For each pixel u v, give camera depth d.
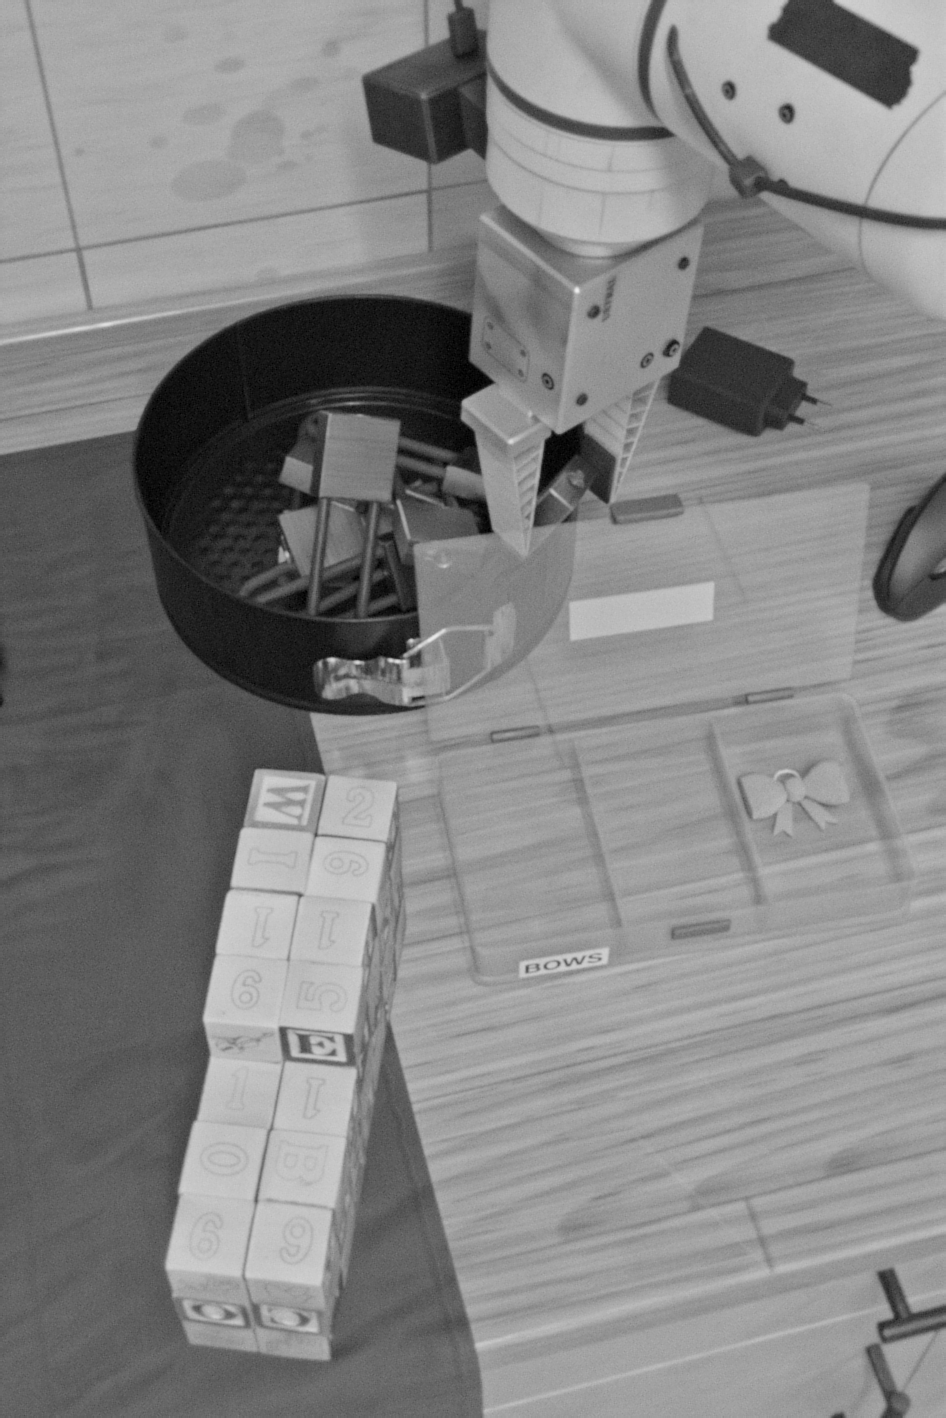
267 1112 0.775
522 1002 0.907
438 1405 0.827
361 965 0.780
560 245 0.808
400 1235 0.840
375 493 0.996
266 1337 0.792
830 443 1.121
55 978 0.914
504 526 0.943
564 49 0.711
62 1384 0.801
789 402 1.110
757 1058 0.890
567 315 0.808
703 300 1.193
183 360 1.044
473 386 1.107
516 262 0.817
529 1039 0.896
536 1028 0.899
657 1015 0.903
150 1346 0.811
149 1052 0.891
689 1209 0.847
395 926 0.888
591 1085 0.882
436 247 1.135
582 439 1.011
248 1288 0.746
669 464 1.111
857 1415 1.202
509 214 0.822
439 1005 0.906
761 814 0.954
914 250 0.613
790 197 0.637
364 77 0.847
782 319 1.182
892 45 0.607
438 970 0.917
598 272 0.802
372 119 0.857
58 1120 0.871
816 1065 0.888
